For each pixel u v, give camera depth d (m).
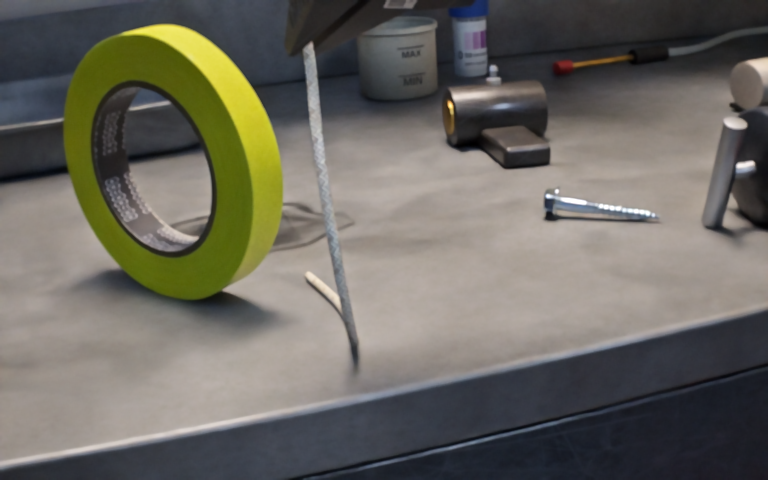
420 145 0.675
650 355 0.392
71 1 0.846
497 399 0.376
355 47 0.919
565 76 0.862
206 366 0.389
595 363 0.385
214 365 0.389
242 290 0.458
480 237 0.503
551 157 0.629
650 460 0.419
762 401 0.429
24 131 0.654
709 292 0.421
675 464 0.425
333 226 0.339
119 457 0.338
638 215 0.506
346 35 0.354
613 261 0.461
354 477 0.376
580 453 0.406
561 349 0.382
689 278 0.436
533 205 0.544
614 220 0.513
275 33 0.893
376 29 0.787
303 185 0.606
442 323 0.412
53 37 0.836
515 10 0.953
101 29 0.846
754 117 0.478
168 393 0.369
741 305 0.406
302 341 0.404
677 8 1.004
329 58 0.915
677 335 0.393
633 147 0.639
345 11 0.339
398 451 0.371
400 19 0.845
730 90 0.781
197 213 0.569
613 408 0.404
